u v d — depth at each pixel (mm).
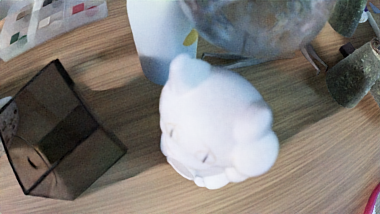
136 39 175
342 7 256
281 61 250
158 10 137
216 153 94
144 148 198
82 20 272
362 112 223
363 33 296
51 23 271
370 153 198
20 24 255
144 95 222
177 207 175
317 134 209
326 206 174
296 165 194
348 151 200
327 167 193
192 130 94
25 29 268
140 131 205
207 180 160
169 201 178
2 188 162
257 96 100
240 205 177
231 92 94
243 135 84
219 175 155
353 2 234
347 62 201
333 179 186
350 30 270
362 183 182
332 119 218
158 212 173
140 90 225
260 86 232
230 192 183
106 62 239
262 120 75
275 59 247
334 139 207
